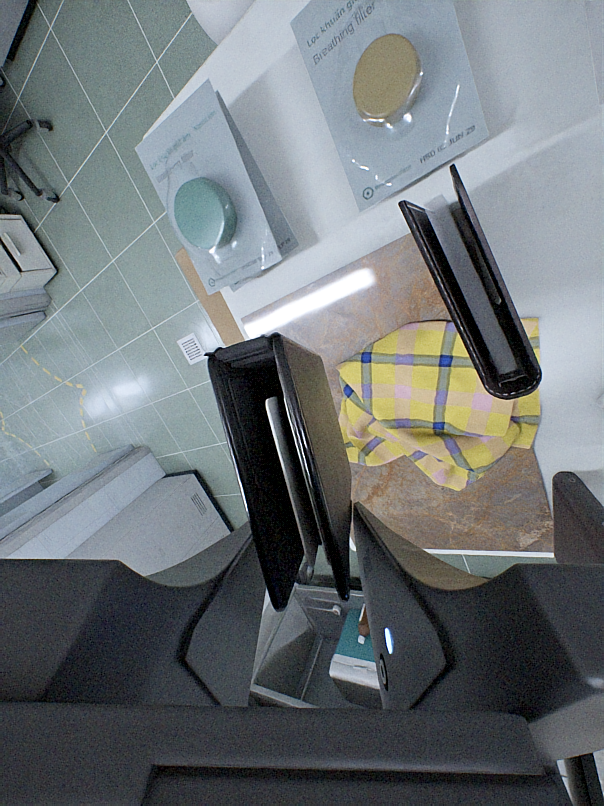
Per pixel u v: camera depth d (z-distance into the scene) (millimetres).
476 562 1603
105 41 1245
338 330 399
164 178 335
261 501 92
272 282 411
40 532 1772
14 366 2706
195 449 2163
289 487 94
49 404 2744
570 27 230
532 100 252
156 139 319
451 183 295
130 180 1467
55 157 1585
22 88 1492
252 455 94
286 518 110
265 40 305
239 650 86
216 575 69
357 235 346
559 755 51
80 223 1706
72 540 1889
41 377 2598
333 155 323
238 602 83
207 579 64
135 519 1897
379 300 363
